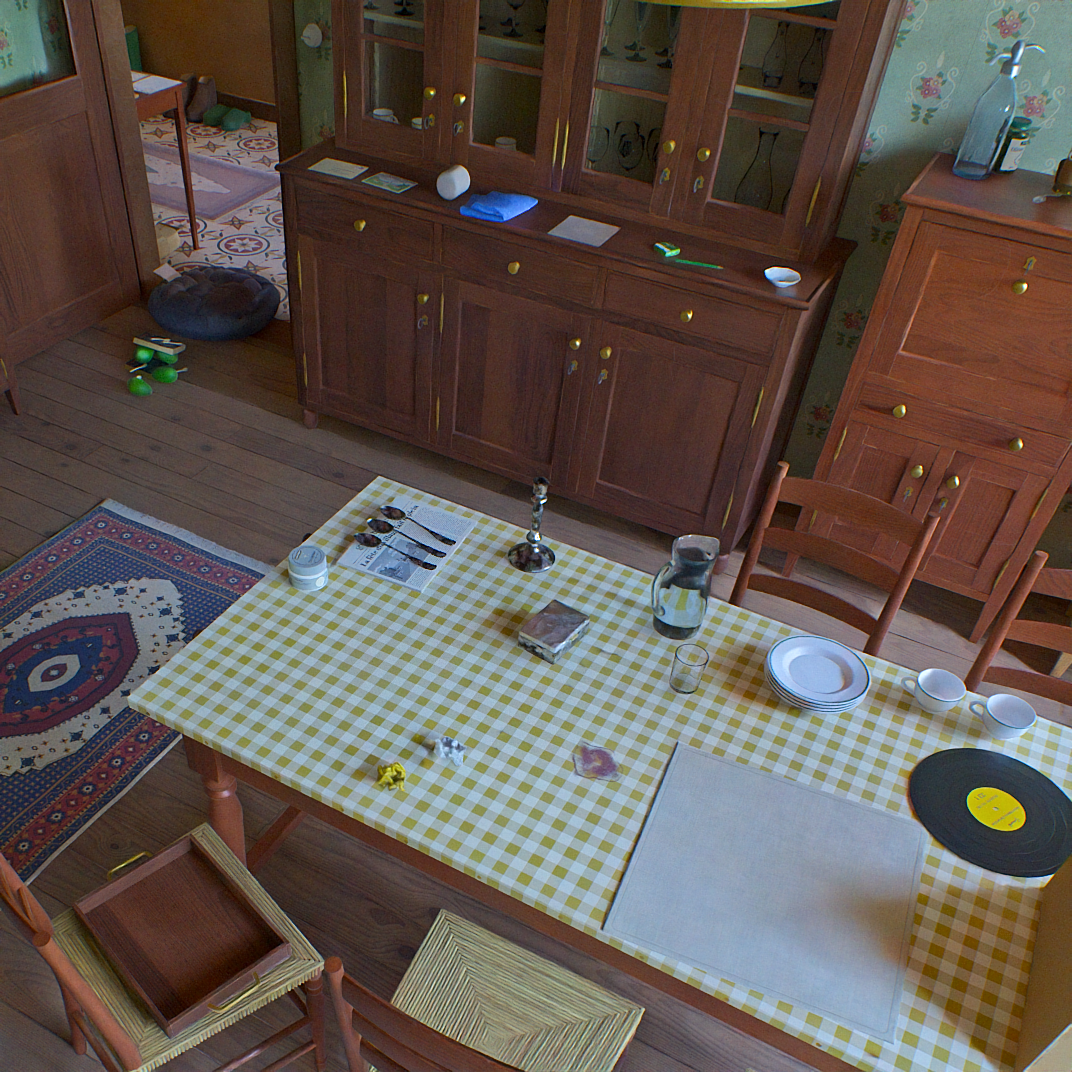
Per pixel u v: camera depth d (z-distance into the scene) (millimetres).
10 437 3984
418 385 3676
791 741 1984
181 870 2106
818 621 3407
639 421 3325
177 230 5326
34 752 2904
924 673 2052
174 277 4703
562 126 3101
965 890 1763
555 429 3508
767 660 2069
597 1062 1864
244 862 2395
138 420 4096
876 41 2592
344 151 3491
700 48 2796
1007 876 1786
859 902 1737
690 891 1741
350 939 2539
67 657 3167
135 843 2713
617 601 2248
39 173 4060
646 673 2098
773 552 3652
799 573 3576
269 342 4561
